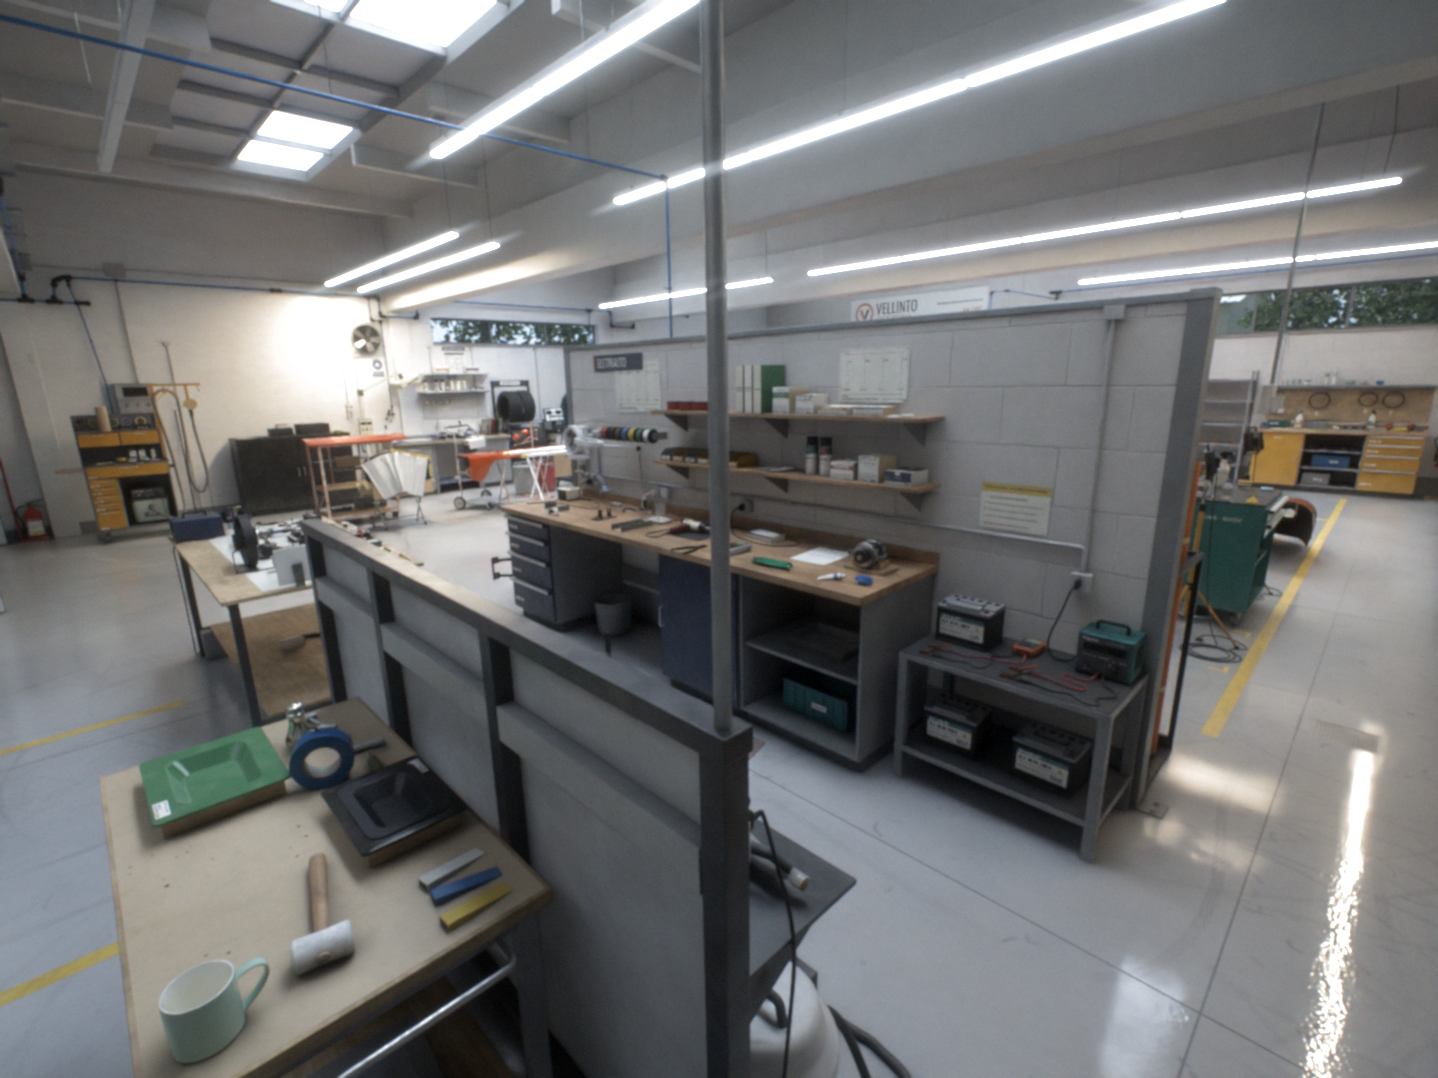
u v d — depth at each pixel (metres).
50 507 8.492
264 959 1.047
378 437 8.932
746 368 3.656
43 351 8.298
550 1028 1.602
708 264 0.748
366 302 10.717
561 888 1.409
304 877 1.330
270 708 3.406
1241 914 2.263
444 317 11.615
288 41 5.382
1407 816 2.734
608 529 4.199
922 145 4.154
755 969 1.032
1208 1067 1.771
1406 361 9.261
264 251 9.687
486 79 5.816
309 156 8.068
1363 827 2.675
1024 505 2.919
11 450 8.243
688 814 1.021
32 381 8.204
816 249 10.130
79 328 8.487
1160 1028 1.878
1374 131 5.896
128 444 8.352
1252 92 3.035
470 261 8.597
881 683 3.093
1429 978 2.013
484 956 1.818
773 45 4.894
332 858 1.382
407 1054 1.577
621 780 1.117
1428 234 8.909
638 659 4.437
